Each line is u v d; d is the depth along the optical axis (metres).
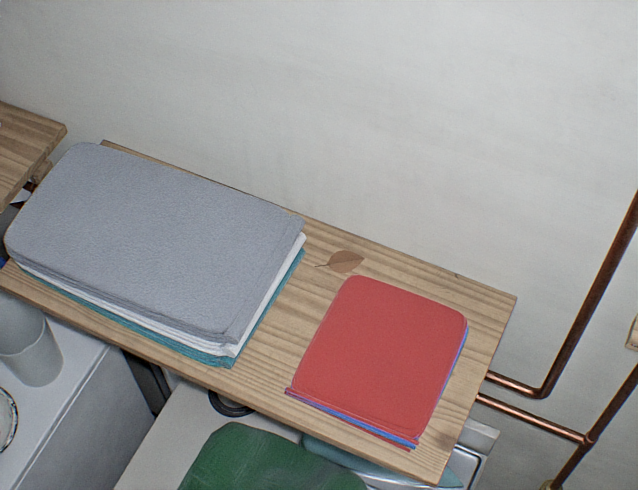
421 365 0.981
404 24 0.785
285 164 1.061
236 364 1.014
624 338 1.023
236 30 0.899
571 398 1.201
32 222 1.054
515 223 0.946
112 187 1.081
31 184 1.352
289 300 1.061
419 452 0.949
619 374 1.093
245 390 0.996
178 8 0.912
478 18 0.739
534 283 1.020
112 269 1.013
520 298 1.060
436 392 0.962
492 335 1.027
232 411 1.485
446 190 0.957
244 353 1.022
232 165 1.118
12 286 1.080
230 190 1.074
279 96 0.958
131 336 1.037
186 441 1.484
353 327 1.010
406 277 1.075
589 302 0.908
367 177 1.005
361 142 0.958
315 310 1.052
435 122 0.875
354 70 0.868
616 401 1.047
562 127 0.797
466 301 1.054
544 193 0.884
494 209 0.944
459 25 0.755
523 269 1.008
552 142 0.819
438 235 1.033
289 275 1.064
